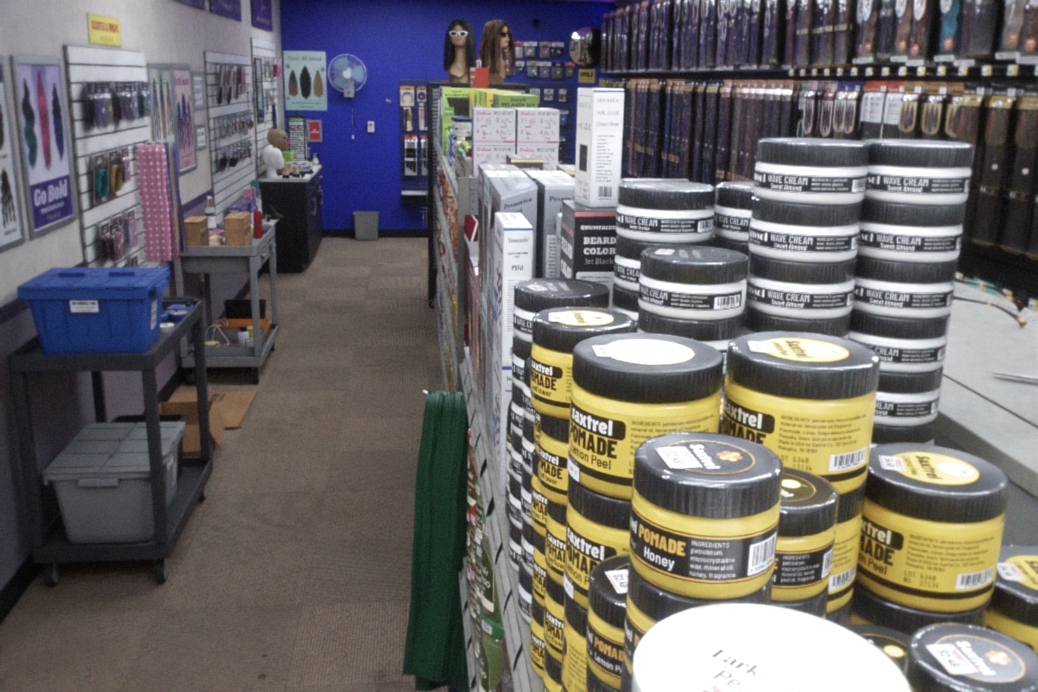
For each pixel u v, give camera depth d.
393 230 11.551
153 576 3.698
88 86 4.196
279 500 4.379
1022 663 0.438
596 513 0.548
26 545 3.609
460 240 3.197
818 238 0.748
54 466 3.559
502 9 11.042
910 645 0.449
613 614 0.484
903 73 4.147
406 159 11.251
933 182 0.746
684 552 0.382
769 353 0.556
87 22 4.342
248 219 5.923
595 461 0.540
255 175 8.998
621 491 0.535
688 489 0.376
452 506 1.780
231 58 7.738
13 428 3.501
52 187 3.887
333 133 11.195
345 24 10.905
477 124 3.155
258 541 3.991
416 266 9.839
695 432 0.428
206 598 3.551
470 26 7.672
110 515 3.602
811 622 0.364
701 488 0.374
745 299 0.808
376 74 11.078
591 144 0.919
